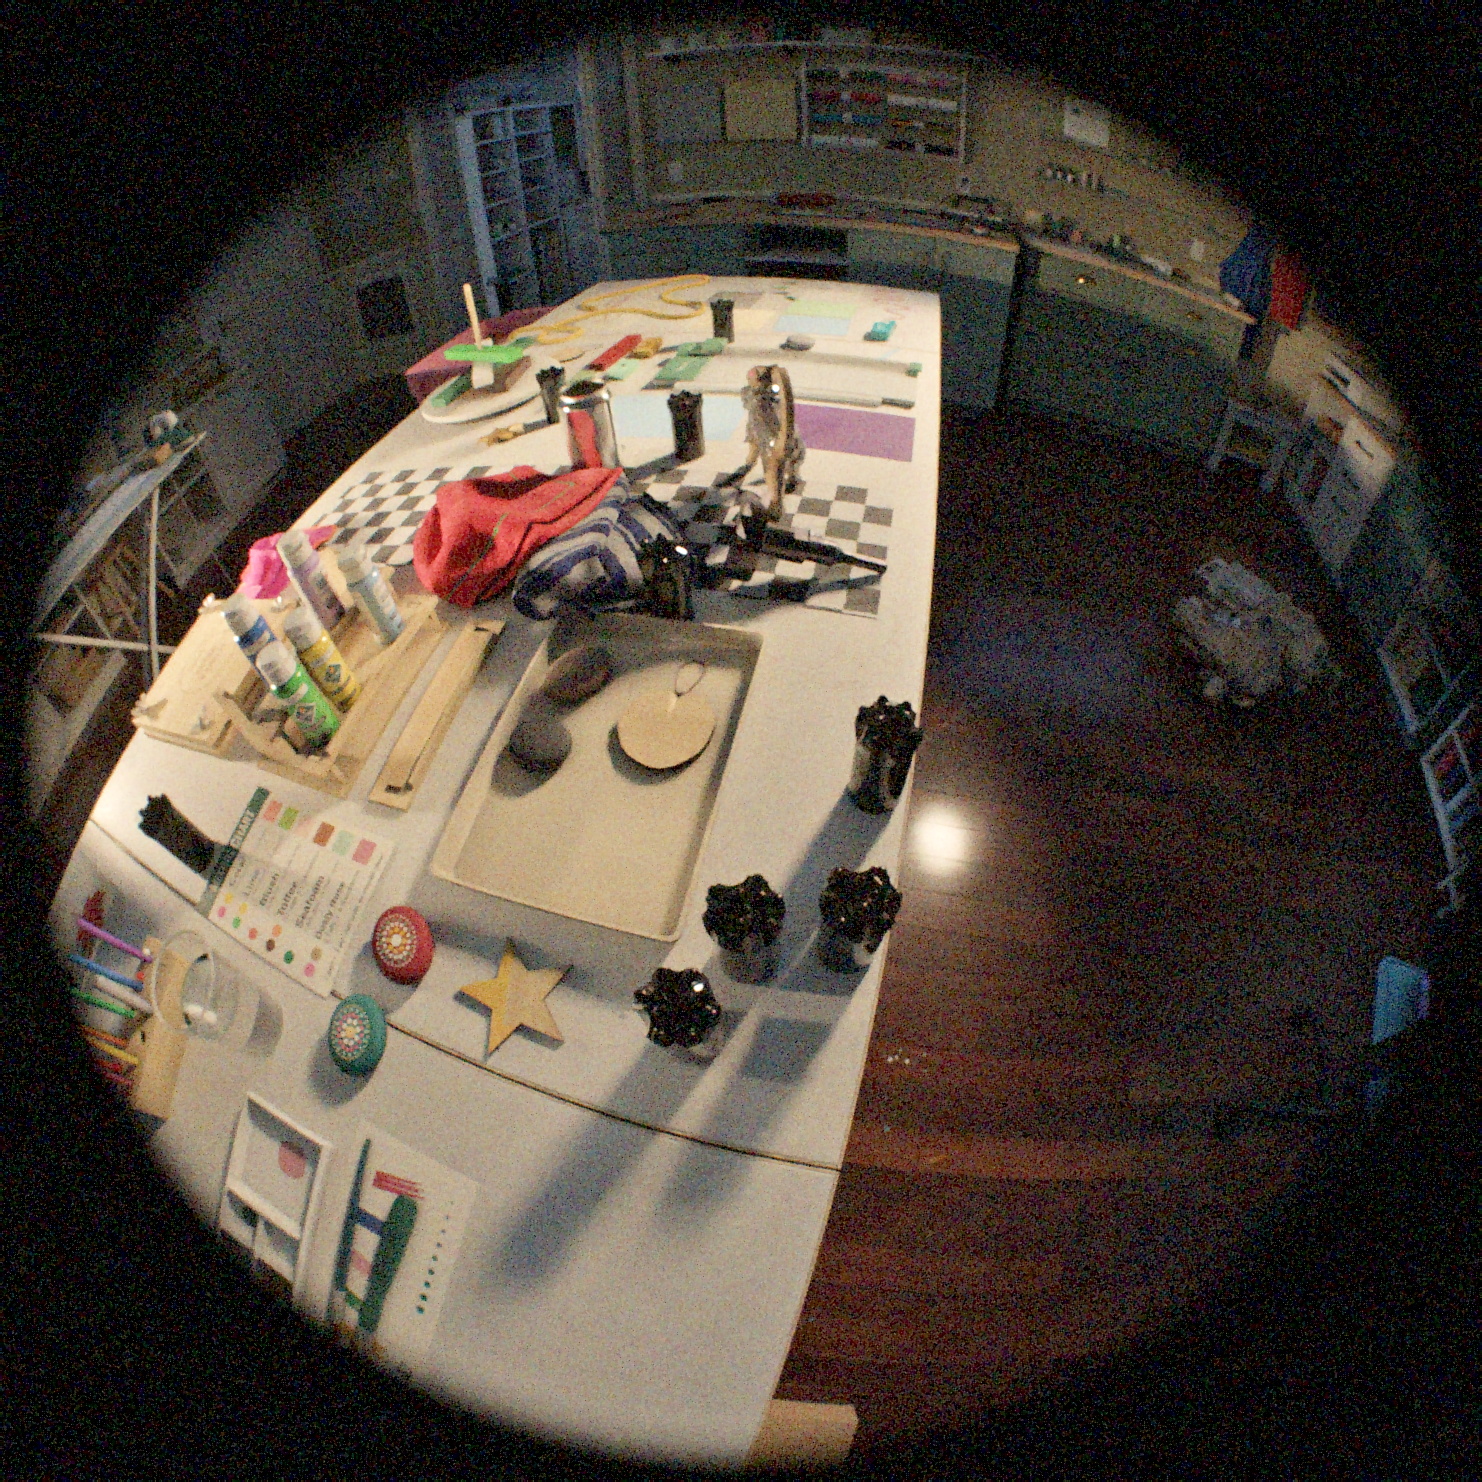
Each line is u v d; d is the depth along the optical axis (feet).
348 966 1.309
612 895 1.418
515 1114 1.131
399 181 7.559
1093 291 6.552
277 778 1.641
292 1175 0.959
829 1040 1.228
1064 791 4.778
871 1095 3.563
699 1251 0.966
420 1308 0.825
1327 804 4.494
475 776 1.546
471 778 1.539
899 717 1.339
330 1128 1.061
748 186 7.630
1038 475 7.528
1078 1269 2.667
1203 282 6.521
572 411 2.133
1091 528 6.848
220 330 7.108
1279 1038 3.352
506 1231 0.971
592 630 1.909
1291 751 4.878
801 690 1.762
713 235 6.801
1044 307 7.044
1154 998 3.734
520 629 1.948
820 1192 1.037
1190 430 7.660
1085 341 7.219
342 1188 0.976
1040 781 4.842
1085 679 5.448
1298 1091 3.054
